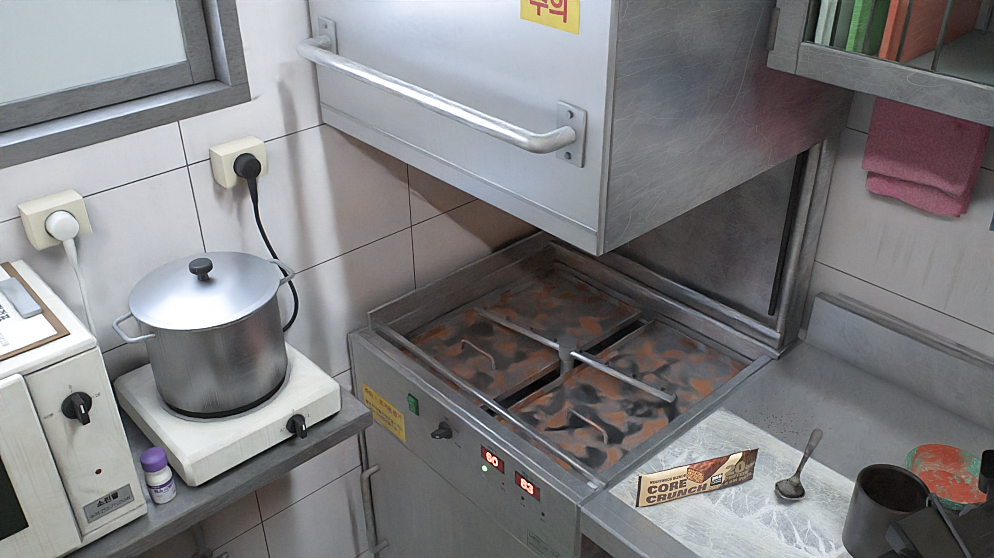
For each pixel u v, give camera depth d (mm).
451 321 1767
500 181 1128
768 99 1172
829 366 1522
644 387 1522
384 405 1630
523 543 1427
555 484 1301
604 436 1464
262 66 1320
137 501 1144
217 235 1379
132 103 1240
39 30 1139
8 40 1119
